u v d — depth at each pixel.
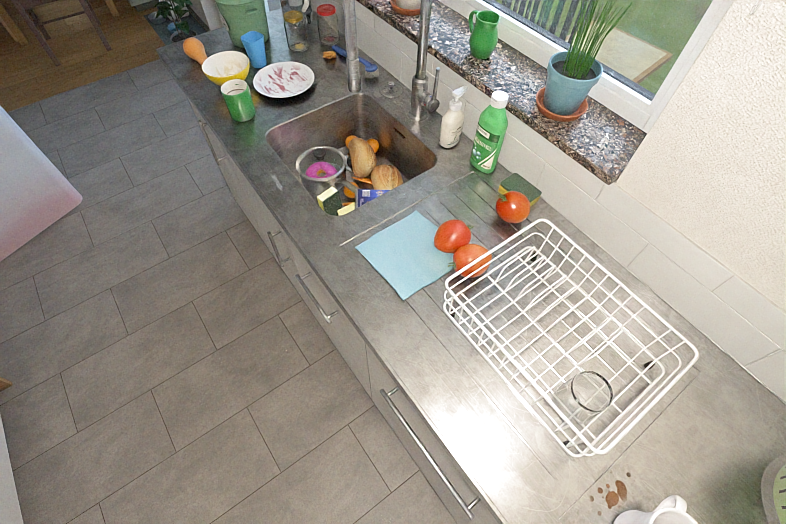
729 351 0.849
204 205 2.241
